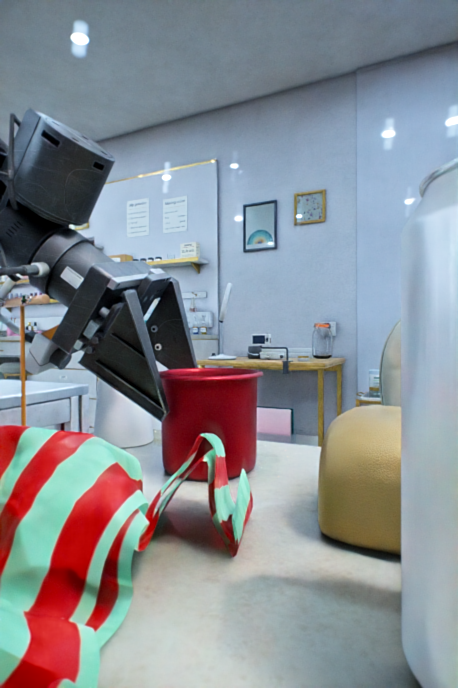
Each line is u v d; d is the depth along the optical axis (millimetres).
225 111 2969
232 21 2166
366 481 212
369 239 2553
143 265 389
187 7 2072
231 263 2966
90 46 2345
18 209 337
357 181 2579
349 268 2615
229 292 2455
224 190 2982
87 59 2454
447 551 114
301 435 2709
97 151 332
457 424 111
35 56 2425
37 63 2487
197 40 2303
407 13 2121
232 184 2954
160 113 3054
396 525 204
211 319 2988
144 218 3256
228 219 2971
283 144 2788
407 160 2455
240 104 2919
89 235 3505
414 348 126
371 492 210
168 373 375
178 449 326
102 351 327
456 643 112
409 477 129
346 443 224
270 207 2827
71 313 321
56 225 356
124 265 353
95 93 2798
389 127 2495
